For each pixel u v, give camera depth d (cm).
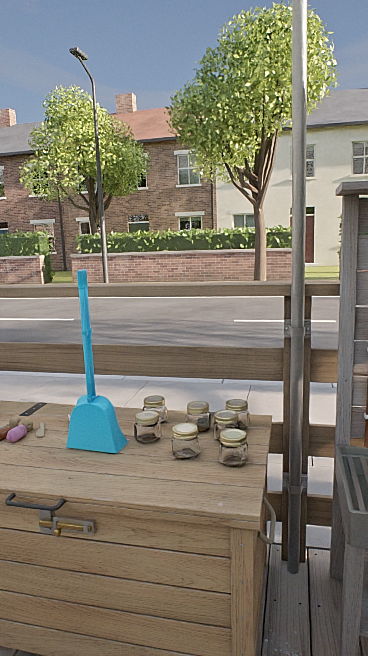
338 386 144.2
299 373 146.6
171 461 124.5
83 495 108.8
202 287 152.6
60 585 119.1
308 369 151.9
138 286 157.7
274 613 144.1
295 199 136.6
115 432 131.3
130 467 121.8
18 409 168.2
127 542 111.4
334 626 138.1
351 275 136.6
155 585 112.1
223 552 105.8
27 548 119.1
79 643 121.8
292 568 160.9
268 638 134.8
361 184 117.9
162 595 112.2
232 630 107.7
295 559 160.0
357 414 145.9
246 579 104.0
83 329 126.2
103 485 113.1
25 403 174.4
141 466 122.2
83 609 119.0
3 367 183.4
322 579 158.0
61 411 164.8
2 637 128.1
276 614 143.7
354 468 136.5
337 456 142.2
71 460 126.9
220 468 119.7
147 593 113.1
